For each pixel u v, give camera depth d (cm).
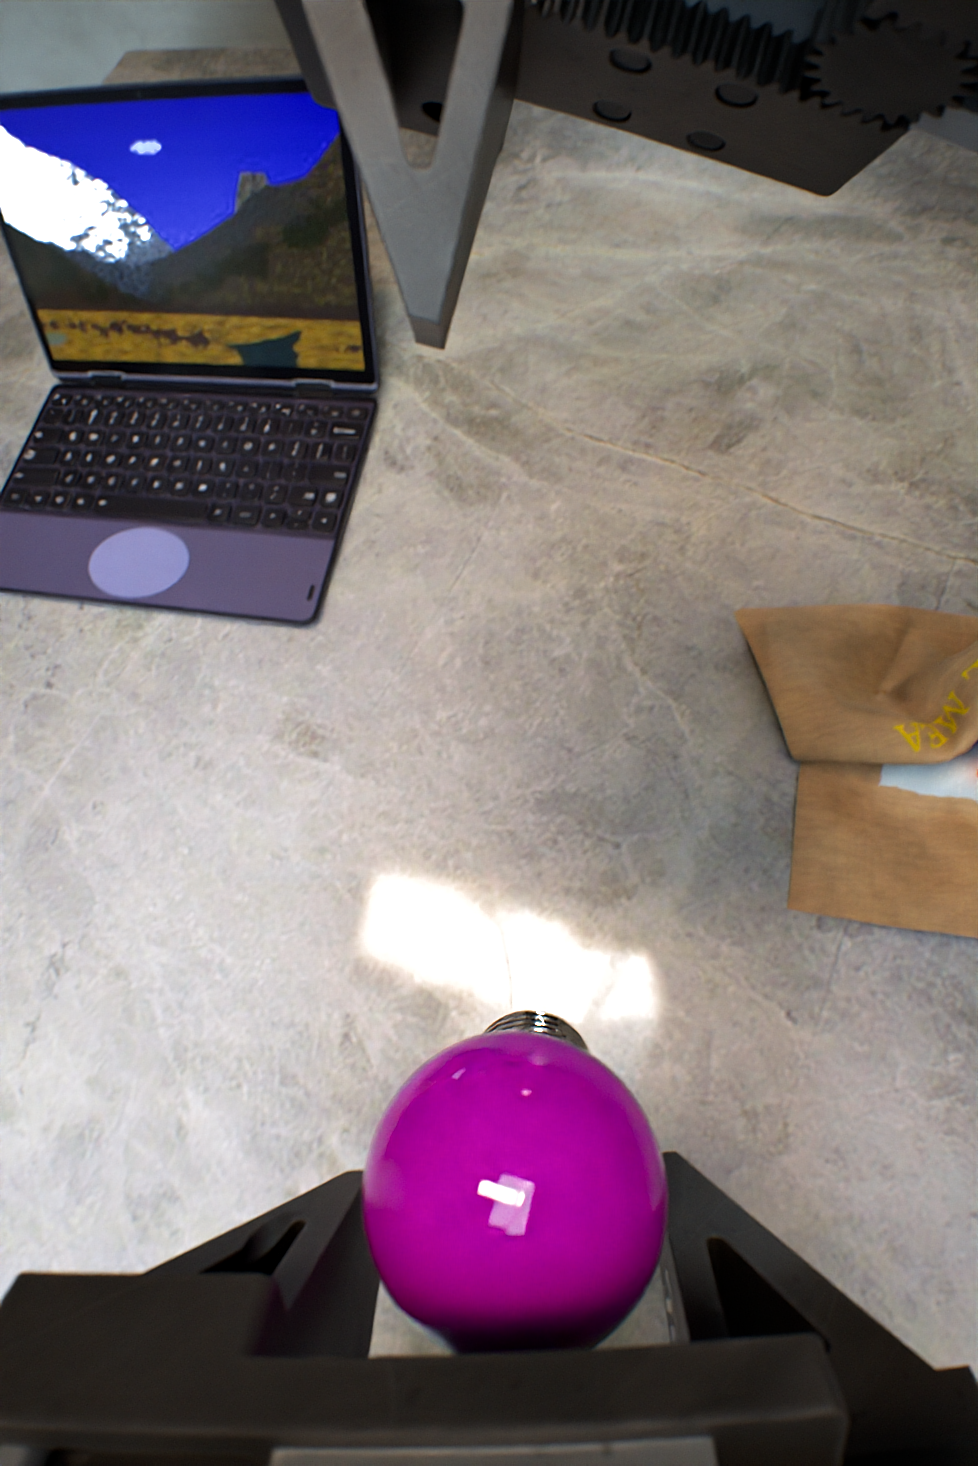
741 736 45.0
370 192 8.6
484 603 50.2
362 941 43.2
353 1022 41.7
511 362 57.5
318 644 50.5
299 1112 40.3
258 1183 39.2
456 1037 40.8
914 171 60.9
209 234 50.7
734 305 57.3
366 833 45.5
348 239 49.2
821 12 8.7
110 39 120.4
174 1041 42.3
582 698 47.0
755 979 40.1
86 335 57.6
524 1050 10.7
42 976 44.5
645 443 53.4
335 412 56.1
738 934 41.1
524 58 10.7
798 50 9.7
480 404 56.4
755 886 41.9
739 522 50.3
